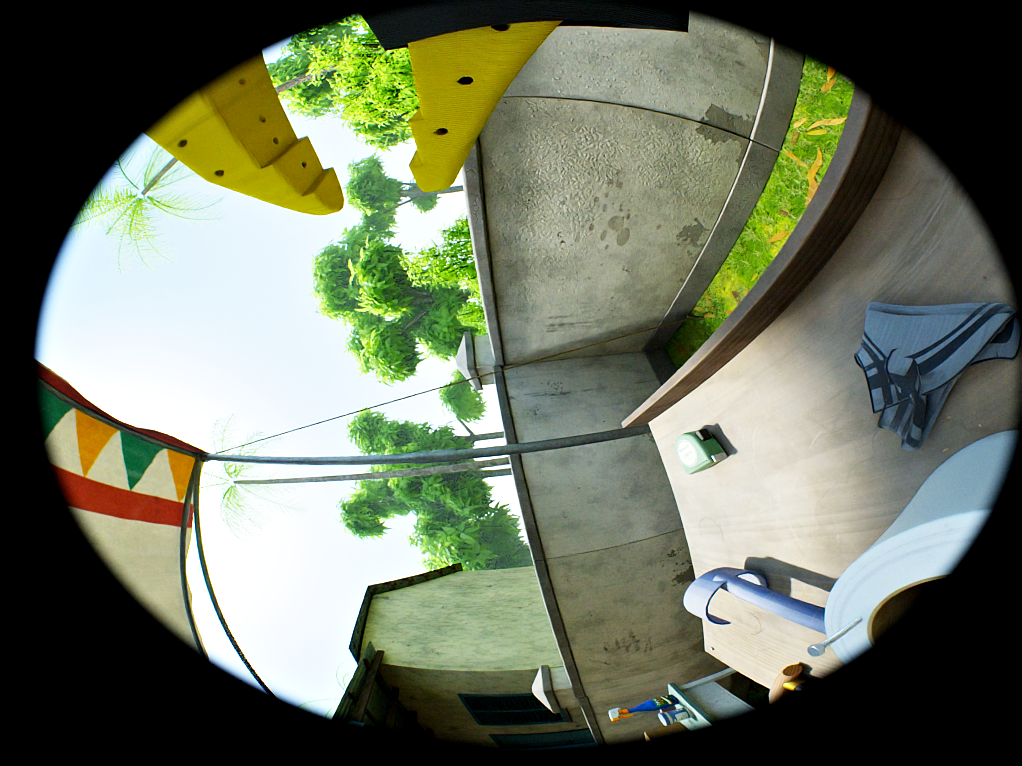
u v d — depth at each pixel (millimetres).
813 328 161
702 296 1299
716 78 218
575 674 522
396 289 10574
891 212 53
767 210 693
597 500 1232
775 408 216
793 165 446
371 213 12063
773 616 120
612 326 1488
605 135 505
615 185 692
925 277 52
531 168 615
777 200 620
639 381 1652
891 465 86
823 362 157
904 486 68
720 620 144
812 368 169
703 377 311
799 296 167
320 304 11707
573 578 970
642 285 1193
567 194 721
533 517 1167
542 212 784
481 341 1815
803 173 436
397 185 11337
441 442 13272
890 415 84
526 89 343
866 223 78
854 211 76
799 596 109
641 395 1594
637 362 1737
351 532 9867
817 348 161
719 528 286
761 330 217
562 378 1661
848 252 105
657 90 321
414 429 14845
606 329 1508
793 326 182
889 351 84
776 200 625
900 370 77
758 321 200
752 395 247
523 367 1705
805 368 177
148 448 469
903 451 78
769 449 222
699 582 205
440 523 11072
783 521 182
